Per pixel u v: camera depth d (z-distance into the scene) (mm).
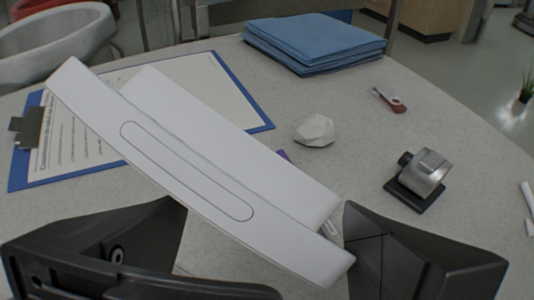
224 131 155
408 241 74
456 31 2497
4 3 1745
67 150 318
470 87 1854
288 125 369
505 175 306
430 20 2164
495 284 52
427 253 65
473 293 52
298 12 767
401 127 372
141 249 81
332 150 339
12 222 236
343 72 471
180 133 152
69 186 282
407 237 78
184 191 99
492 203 275
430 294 55
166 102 155
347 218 122
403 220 266
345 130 365
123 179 296
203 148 152
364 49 478
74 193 276
